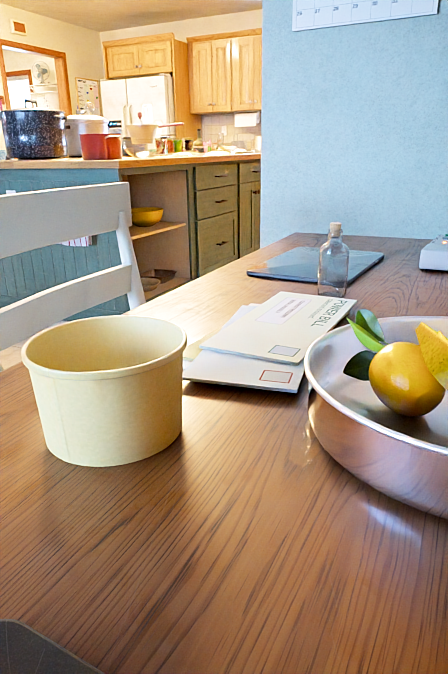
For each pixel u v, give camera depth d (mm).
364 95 1117
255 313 609
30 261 3037
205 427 385
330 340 426
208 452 353
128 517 292
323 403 331
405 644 215
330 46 1116
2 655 192
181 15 5983
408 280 790
